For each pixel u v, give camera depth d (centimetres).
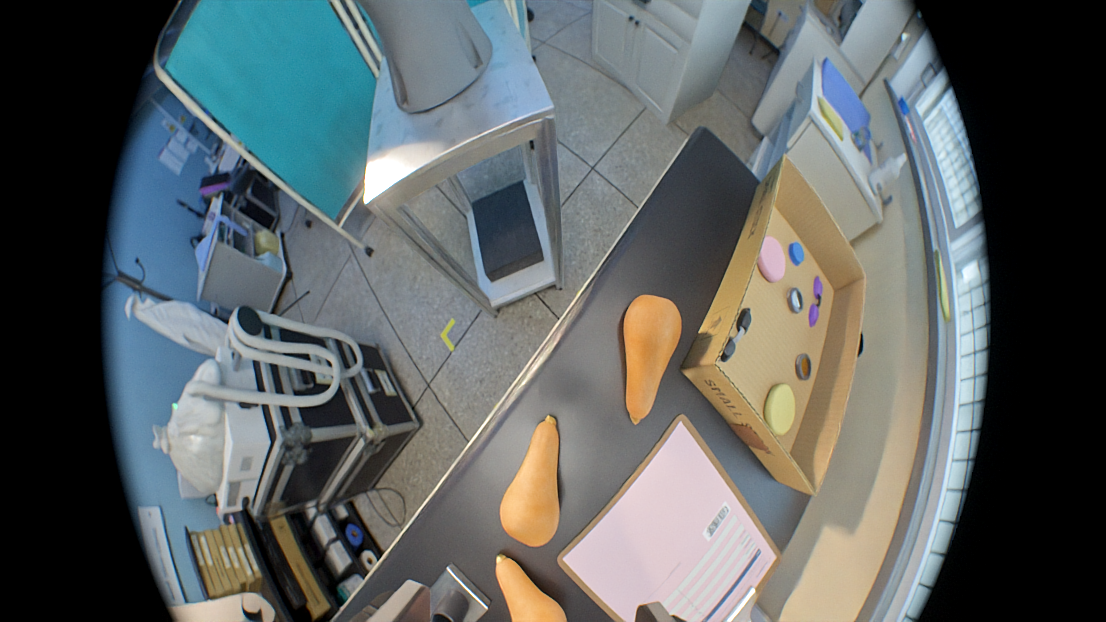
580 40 158.7
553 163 49.5
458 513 29.0
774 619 20.2
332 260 143.7
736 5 70.6
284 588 41.6
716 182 33.8
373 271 137.0
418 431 117.4
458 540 28.2
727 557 23.6
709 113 136.2
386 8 23.5
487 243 103.8
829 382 22.5
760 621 19.0
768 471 25.4
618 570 25.5
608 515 27.1
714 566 23.7
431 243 58.9
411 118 40.8
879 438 18.0
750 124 132.7
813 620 12.6
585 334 31.7
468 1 69.9
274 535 53.3
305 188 82.2
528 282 109.8
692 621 22.1
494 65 41.2
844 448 26.9
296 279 146.9
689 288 31.4
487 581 26.8
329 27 50.4
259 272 117.0
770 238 29.1
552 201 62.1
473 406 117.4
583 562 26.2
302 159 73.4
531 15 164.2
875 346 26.7
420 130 39.7
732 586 22.3
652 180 129.7
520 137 41.3
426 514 29.4
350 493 88.4
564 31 162.9
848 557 13.5
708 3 65.8
